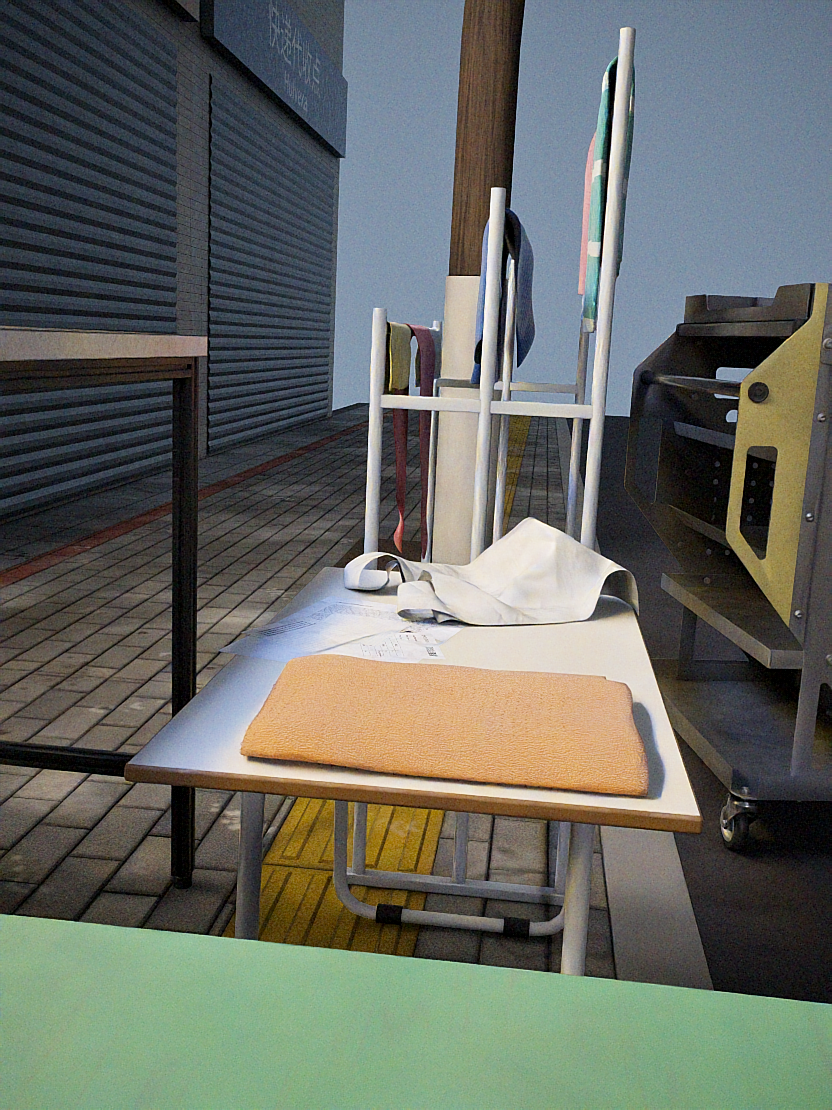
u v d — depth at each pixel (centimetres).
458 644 126.0
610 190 157.3
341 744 89.0
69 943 29.5
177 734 94.0
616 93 155.2
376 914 169.5
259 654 118.2
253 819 95.1
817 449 186.3
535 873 189.0
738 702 247.6
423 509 225.2
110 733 244.7
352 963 29.2
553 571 147.5
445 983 28.5
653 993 28.5
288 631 127.6
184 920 168.9
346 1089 24.3
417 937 168.1
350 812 209.6
